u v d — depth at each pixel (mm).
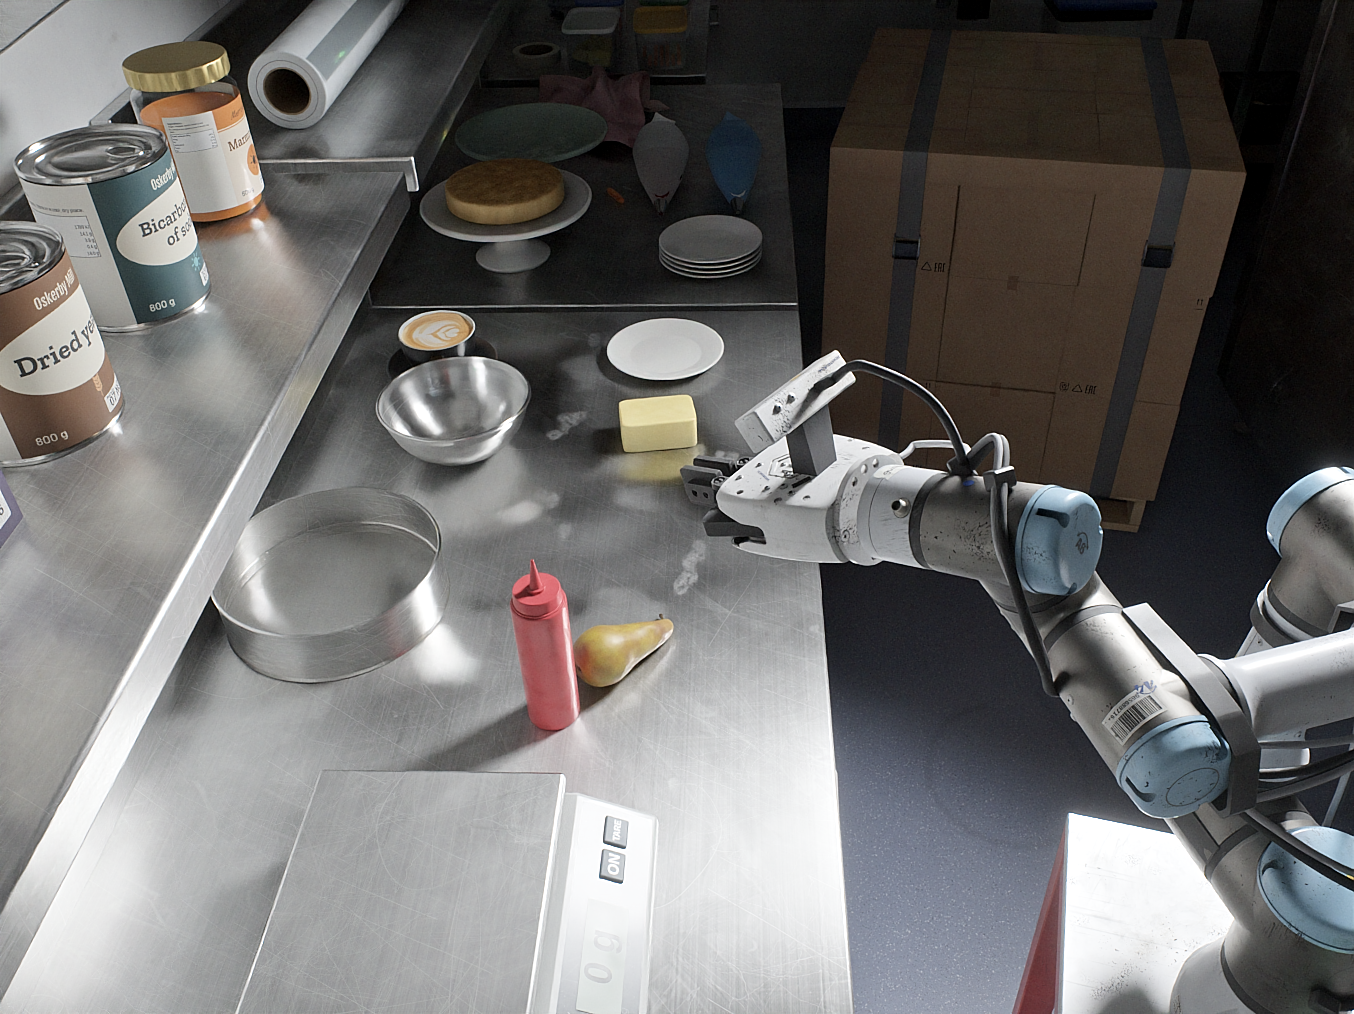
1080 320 2445
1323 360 2509
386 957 900
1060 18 4103
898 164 2332
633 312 1833
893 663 2456
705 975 968
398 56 1344
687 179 2224
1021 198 2317
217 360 830
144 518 692
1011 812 2156
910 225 2401
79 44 1086
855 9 4401
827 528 761
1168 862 1053
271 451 774
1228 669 673
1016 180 2295
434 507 1466
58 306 708
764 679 1222
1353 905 788
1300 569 790
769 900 1020
